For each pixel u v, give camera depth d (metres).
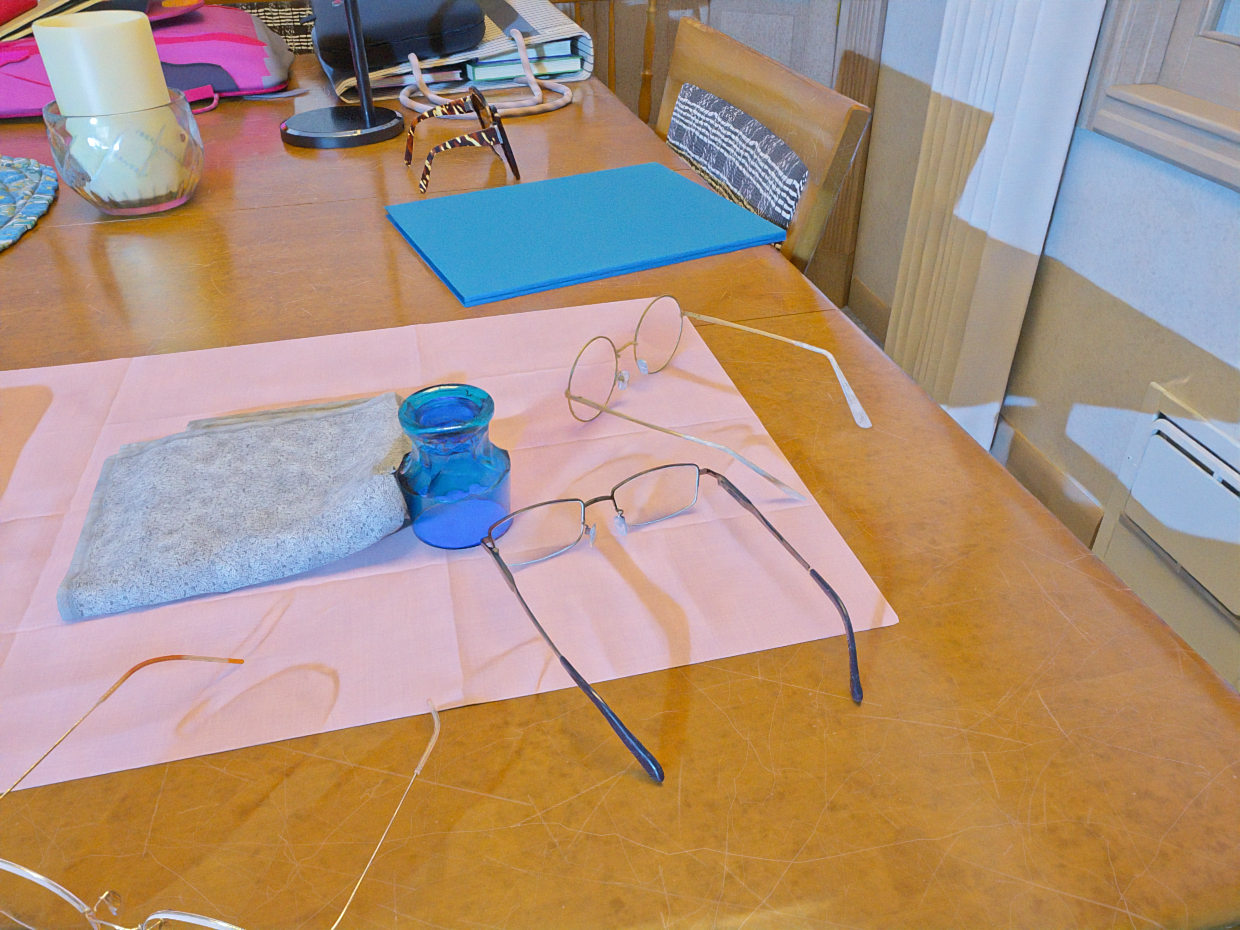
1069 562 0.459
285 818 0.347
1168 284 1.365
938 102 1.665
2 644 0.424
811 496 0.506
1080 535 1.616
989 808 0.345
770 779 0.357
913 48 1.997
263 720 0.385
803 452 0.544
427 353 0.655
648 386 0.611
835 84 2.196
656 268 0.778
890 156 2.156
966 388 1.696
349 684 0.400
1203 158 1.254
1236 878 0.320
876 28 2.074
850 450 0.545
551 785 0.357
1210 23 1.331
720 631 0.423
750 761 0.364
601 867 0.328
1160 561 1.436
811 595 0.441
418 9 1.295
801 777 0.358
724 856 0.331
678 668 0.405
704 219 0.848
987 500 0.502
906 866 0.326
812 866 0.327
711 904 0.316
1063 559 0.461
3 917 0.317
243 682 0.402
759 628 0.424
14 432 0.578
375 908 0.317
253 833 0.342
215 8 1.473
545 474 0.529
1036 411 1.720
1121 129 1.397
